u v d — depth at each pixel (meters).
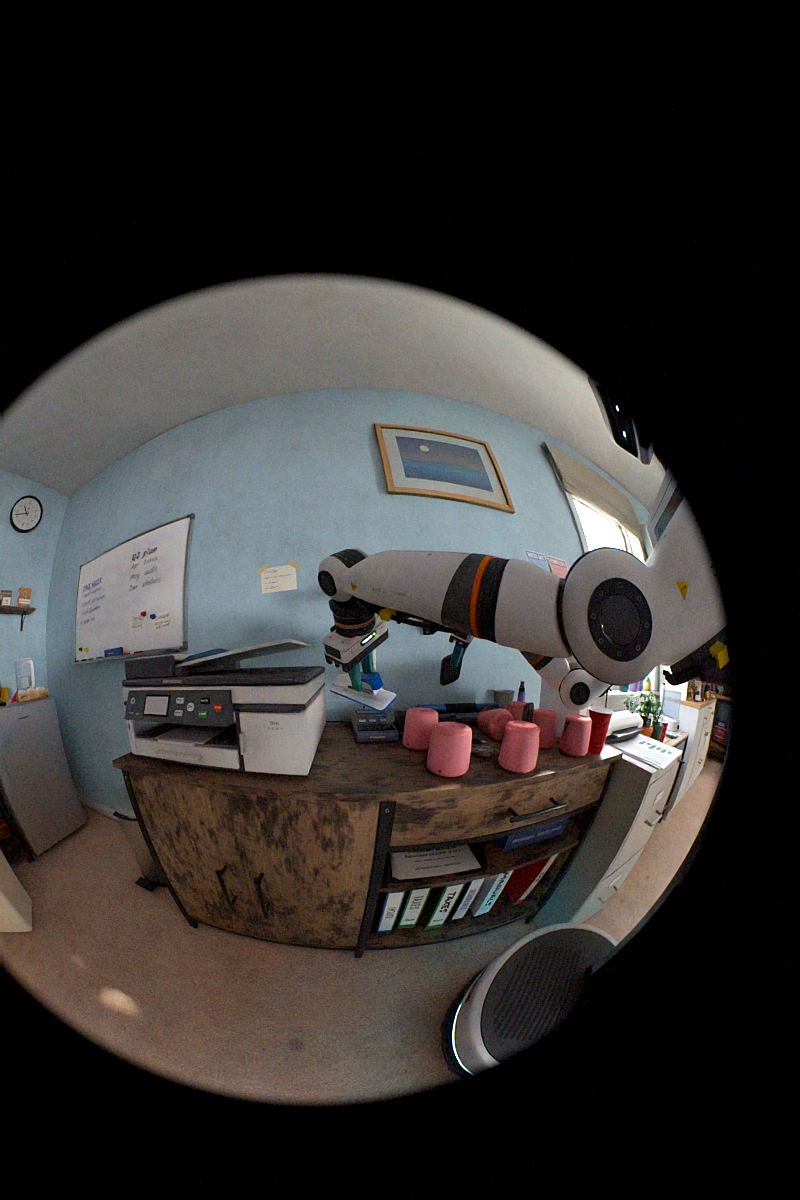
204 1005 0.255
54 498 0.764
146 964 0.340
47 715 0.823
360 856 0.425
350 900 0.448
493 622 0.156
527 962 0.175
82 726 1.079
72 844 0.784
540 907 0.387
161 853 0.511
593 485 0.423
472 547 0.708
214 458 0.774
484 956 0.360
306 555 0.798
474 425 0.571
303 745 0.417
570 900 0.289
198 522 0.828
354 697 0.486
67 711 1.094
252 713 0.422
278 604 0.835
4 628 0.692
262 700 0.425
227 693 0.423
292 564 0.807
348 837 0.421
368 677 0.432
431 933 0.477
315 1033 0.202
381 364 0.423
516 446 0.548
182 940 0.503
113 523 0.883
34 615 0.936
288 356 0.397
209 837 0.469
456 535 0.711
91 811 1.142
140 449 0.800
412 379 0.486
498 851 0.466
